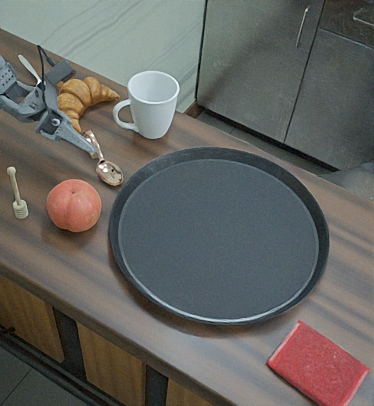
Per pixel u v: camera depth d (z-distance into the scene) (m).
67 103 1.011
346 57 2.008
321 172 2.505
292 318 0.825
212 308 0.817
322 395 0.742
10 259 0.843
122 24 1.722
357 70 2.019
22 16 1.317
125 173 0.976
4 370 1.801
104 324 0.791
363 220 0.959
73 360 1.691
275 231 0.919
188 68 2.335
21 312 1.567
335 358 0.777
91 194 0.851
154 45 1.972
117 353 1.379
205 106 2.542
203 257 0.873
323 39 2.007
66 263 0.848
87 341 1.437
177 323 0.802
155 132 1.013
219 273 0.857
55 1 1.396
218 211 0.935
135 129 1.018
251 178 0.990
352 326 0.826
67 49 1.532
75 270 0.842
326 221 0.920
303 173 1.017
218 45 2.271
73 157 0.988
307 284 0.860
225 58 2.297
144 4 1.784
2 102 0.875
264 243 0.901
